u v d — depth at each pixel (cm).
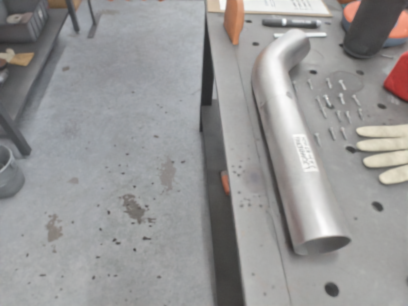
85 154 151.3
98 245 121.8
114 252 120.3
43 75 190.5
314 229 30.7
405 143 45.2
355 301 31.5
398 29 62.3
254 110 49.9
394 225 37.4
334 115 50.0
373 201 39.6
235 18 58.6
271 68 47.6
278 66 48.1
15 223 126.0
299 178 34.6
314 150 37.4
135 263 117.9
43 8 193.4
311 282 32.6
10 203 131.9
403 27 62.7
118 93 182.1
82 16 241.3
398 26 62.5
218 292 92.0
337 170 42.6
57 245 120.9
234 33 60.5
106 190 138.5
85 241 122.6
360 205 39.1
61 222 127.4
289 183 35.2
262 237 35.7
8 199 133.1
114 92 182.6
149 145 156.9
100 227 126.8
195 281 114.6
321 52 62.3
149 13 248.7
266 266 33.5
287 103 42.3
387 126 47.7
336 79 56.5
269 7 73.6
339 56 61.7
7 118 127.7
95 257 118.6
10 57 169.6
